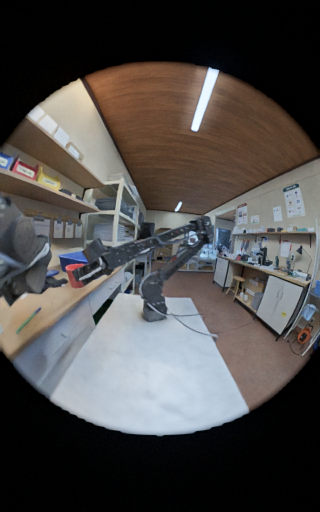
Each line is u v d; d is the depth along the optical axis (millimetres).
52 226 528
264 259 1325
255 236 1795
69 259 458
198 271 3787
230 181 1788
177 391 84
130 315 403
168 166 1754
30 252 82
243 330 862
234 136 619
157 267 4254
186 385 100
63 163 357
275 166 662
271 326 588
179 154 1348
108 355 180
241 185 1770
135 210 3135
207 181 2081
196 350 224
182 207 4507
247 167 1116
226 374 102
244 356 458
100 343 217
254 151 684
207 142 929
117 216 927
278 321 513
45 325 119
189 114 505
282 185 775
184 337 291
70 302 263
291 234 785
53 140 141
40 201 359
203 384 92
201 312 1468
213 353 197
